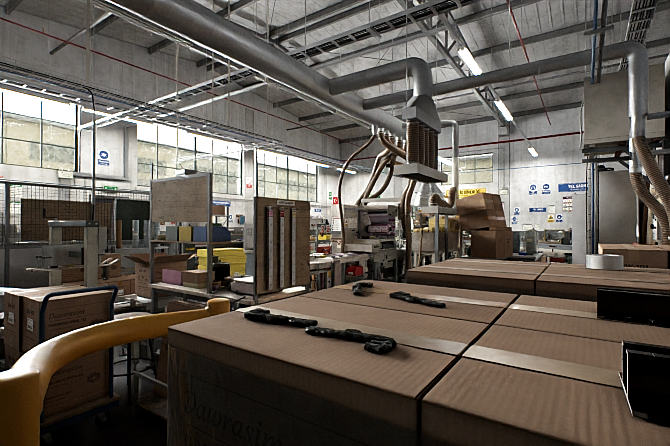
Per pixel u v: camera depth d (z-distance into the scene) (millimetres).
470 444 299
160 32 4761
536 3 8164
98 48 9255
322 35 9862
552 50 9818
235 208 12868
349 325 556
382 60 10865
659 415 284
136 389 2559
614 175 5472
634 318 587
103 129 9349
